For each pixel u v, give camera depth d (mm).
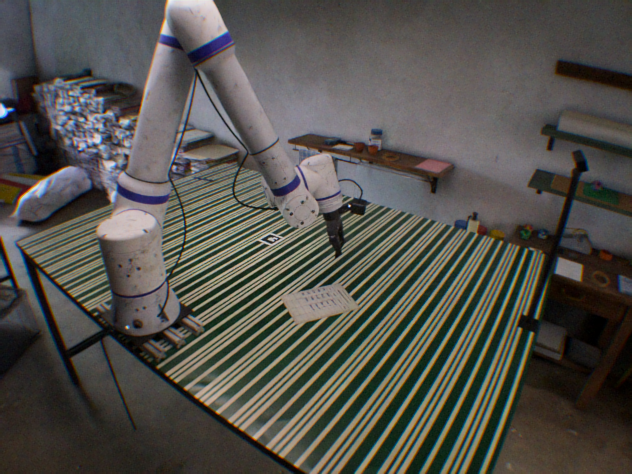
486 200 2190
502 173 2078
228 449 1687
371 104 2393
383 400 914
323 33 2388
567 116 1604
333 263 1455
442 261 1485
